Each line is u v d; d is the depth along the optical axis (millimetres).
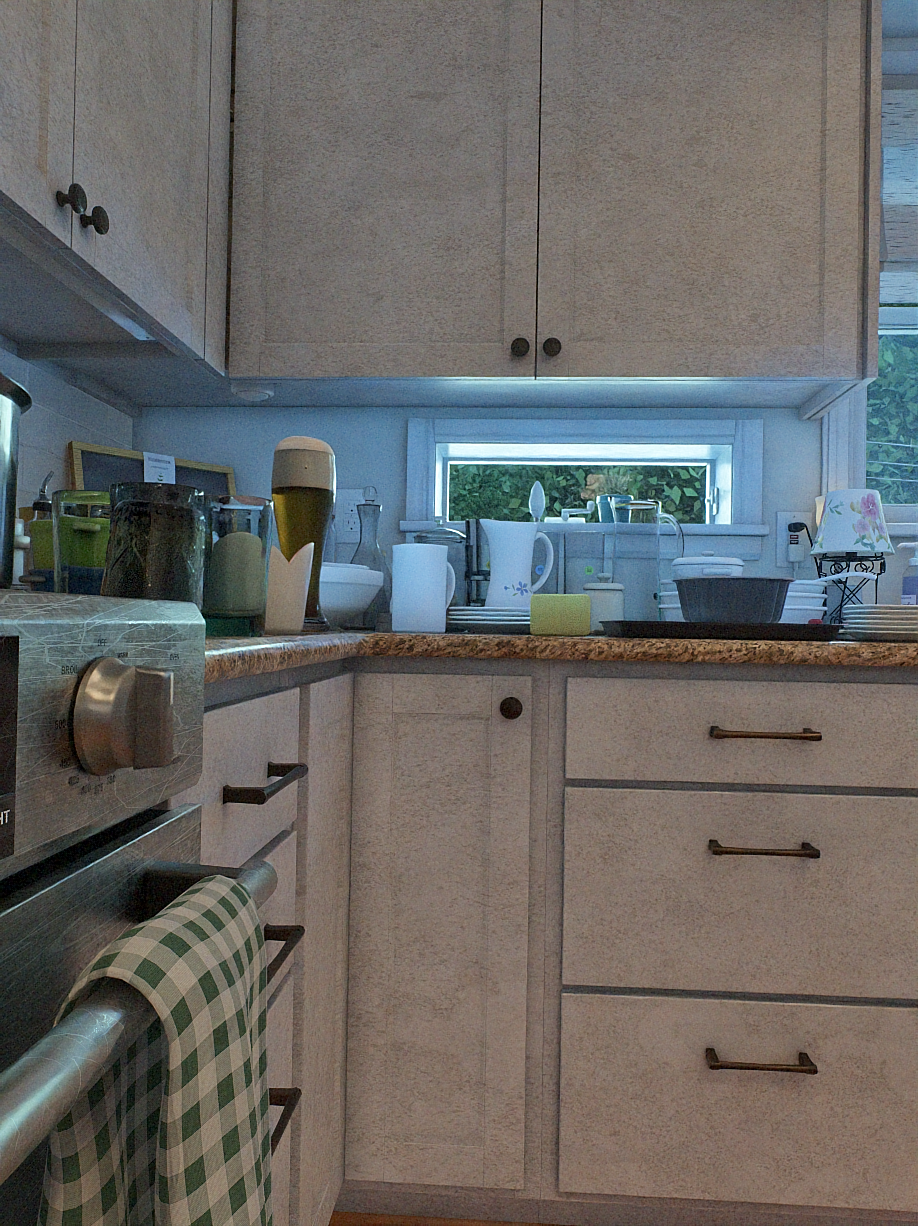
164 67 1351
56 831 404
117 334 1469
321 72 1628
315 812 1069
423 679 1287
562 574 1904
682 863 1260
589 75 1597
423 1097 1285
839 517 1645
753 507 1865
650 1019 1260
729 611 1327
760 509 1863
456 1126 1281
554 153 1592
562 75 1594
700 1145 1253
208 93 1518
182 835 556
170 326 1374
